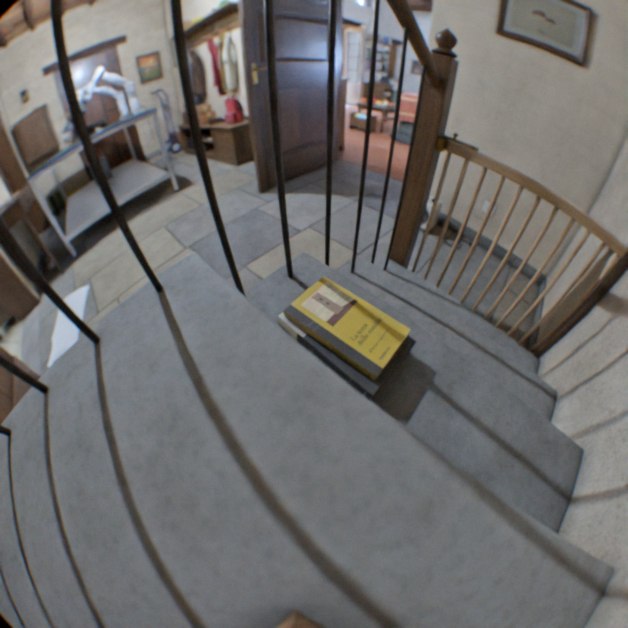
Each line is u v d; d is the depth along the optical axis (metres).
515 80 0.711
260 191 1.939
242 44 0.966
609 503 0.164
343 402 0.254
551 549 0.126
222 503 0.186
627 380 0.284
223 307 0.326
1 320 0.958
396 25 4.310
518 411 0.398
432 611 0.115
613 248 0.432
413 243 1.097
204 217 1.751
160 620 0.091
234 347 0.290
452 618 0.105
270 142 1.689
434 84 0.524
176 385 0.257
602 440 0.280
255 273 1.363
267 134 1.623
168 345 0.289
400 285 0.835
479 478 0.331
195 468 0.205
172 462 0.205
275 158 0.372
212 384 0.261
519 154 0.998
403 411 0.415
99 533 0.137
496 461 0.345
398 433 0.233
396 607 0.123
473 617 0.100
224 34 1.422
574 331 0.656
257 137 1.567
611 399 0.315
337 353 0.429
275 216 1.715
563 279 0.978
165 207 1.921
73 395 0.232
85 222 1.500
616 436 0.244
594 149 0.626
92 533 0.134
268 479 0.205
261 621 0.113
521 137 0.922
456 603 0.116
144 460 0.201
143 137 2.869
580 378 0.491
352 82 5.309
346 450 0.224
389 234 1.597
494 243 0.792
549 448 0.341
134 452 0.204
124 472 0.188
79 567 0.098
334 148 2.265
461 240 1.608
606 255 0.573
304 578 0.146
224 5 1.006
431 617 0.110
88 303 1.236
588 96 0.464
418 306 0.782
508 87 0.769
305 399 0.255
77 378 0.247
